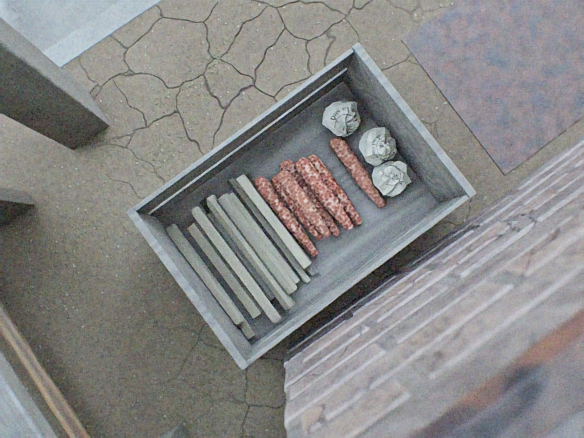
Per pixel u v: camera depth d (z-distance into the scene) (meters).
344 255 1.028
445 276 0.733
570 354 0.313
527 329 0.395
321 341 0.849
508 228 0.749
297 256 0.995
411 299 0.736
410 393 0.433
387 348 0.594
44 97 0.806
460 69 1.064
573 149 0.991
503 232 0.748
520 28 1.071
